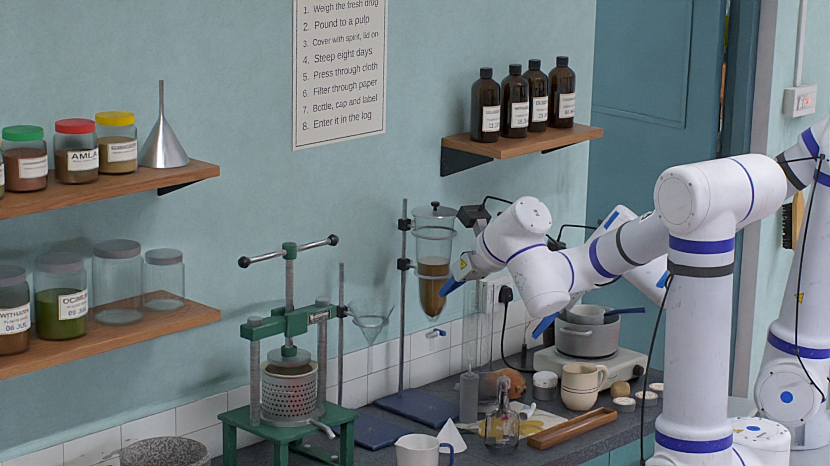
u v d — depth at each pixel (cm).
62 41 353.6
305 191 411.1
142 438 388.6
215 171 363.1
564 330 451.3
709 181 345.3
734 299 569.1
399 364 440.4
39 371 365.6
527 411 431.8
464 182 451.6
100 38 360.2
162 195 378.4
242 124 392.8
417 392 446.2
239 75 389.4
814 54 563.6
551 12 463.6
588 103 482.9
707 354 353.4
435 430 425.1
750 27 545.8
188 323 365.9
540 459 409.5
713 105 556.5
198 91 381.8
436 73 435.9
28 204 331.1
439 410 434.6
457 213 411.4
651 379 463.2
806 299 414.0
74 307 349.6
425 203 442.4
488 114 434.6
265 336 383.9
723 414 358.9
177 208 383.9
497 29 449.3
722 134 561.2
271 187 403.0
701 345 352.9
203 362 398.4
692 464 357.3
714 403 356.4
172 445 381.6
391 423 425.5
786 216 563.6
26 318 342.3
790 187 425.4
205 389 400.4
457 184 449.8
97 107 363.1
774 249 569.3
